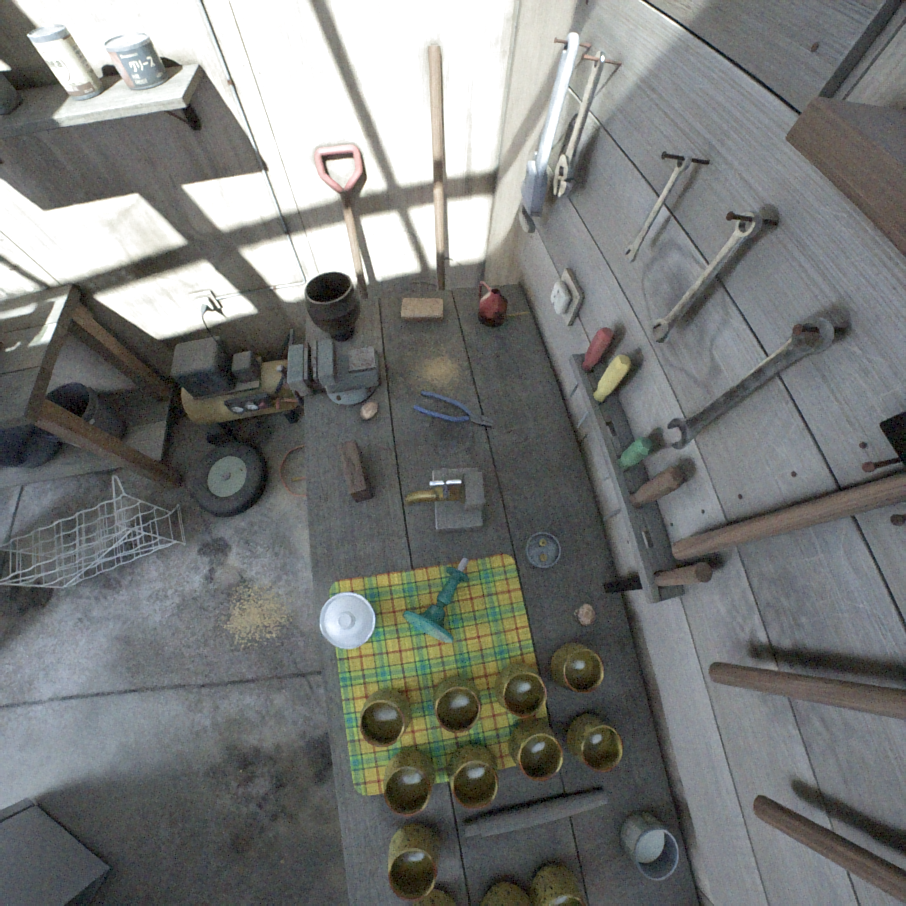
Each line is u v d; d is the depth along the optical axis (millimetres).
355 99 793
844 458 258
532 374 906
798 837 268
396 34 688
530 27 643
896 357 212
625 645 678
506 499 783
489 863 527
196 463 1626
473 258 1350
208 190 909
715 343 378
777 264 286
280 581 1454
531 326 966
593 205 556
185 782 1140
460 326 961
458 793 526
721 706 427
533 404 873
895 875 202
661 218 415
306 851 1087
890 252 204
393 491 778
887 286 210
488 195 1110
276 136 830
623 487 548
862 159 156
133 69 568
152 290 1151
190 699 1252
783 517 292
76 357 1323
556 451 830
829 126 166
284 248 1144
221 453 1560
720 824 433
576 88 517
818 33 209
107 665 1269
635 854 493
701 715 467
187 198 913
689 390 435
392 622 677
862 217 215
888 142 151
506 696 622
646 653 642
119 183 828
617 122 447
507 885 493
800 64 225
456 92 817
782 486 320
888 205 150
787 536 320
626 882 519
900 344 209
